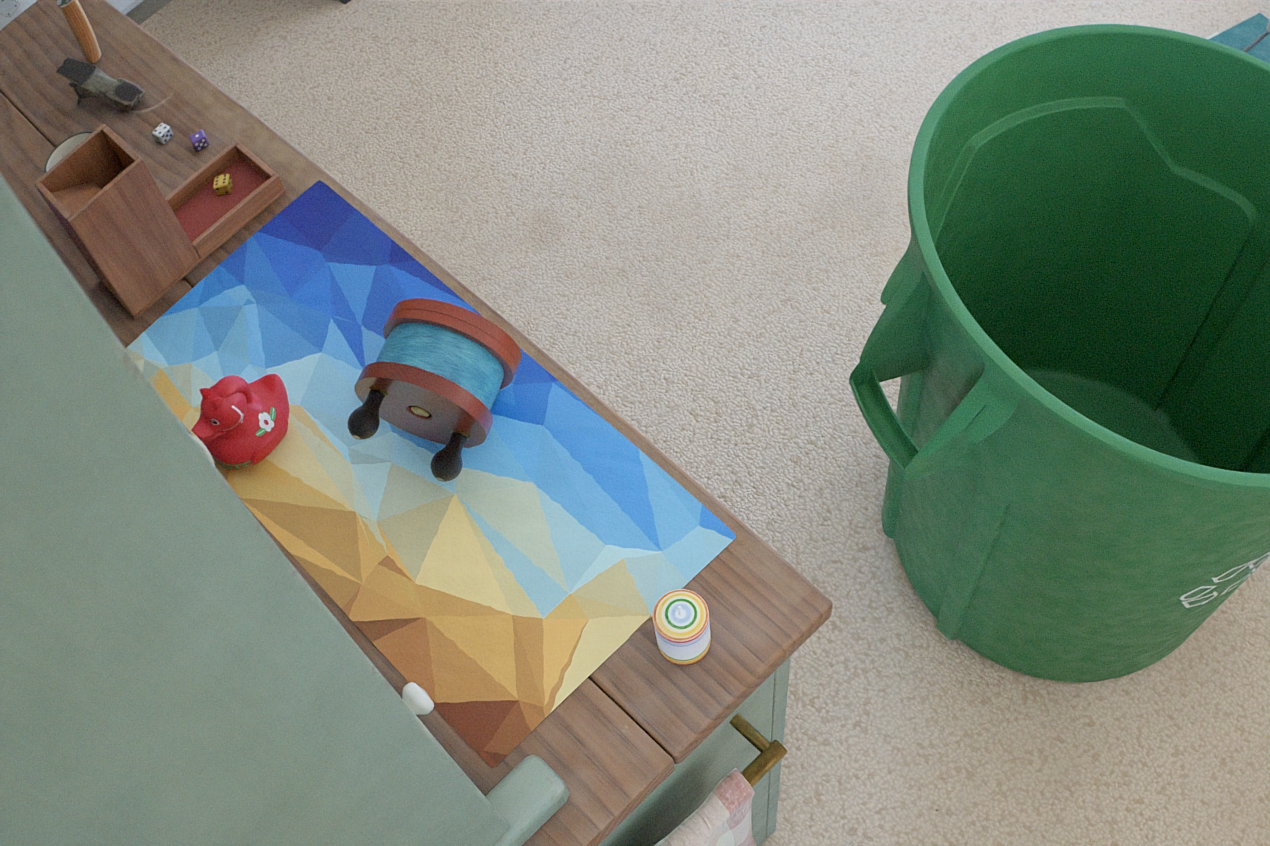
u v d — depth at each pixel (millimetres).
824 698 1926
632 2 2300
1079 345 1971
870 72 2244
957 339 1266
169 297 1111
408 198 2168
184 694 474
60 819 457
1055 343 1974
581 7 2298
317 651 538
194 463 383
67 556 361
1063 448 1250
